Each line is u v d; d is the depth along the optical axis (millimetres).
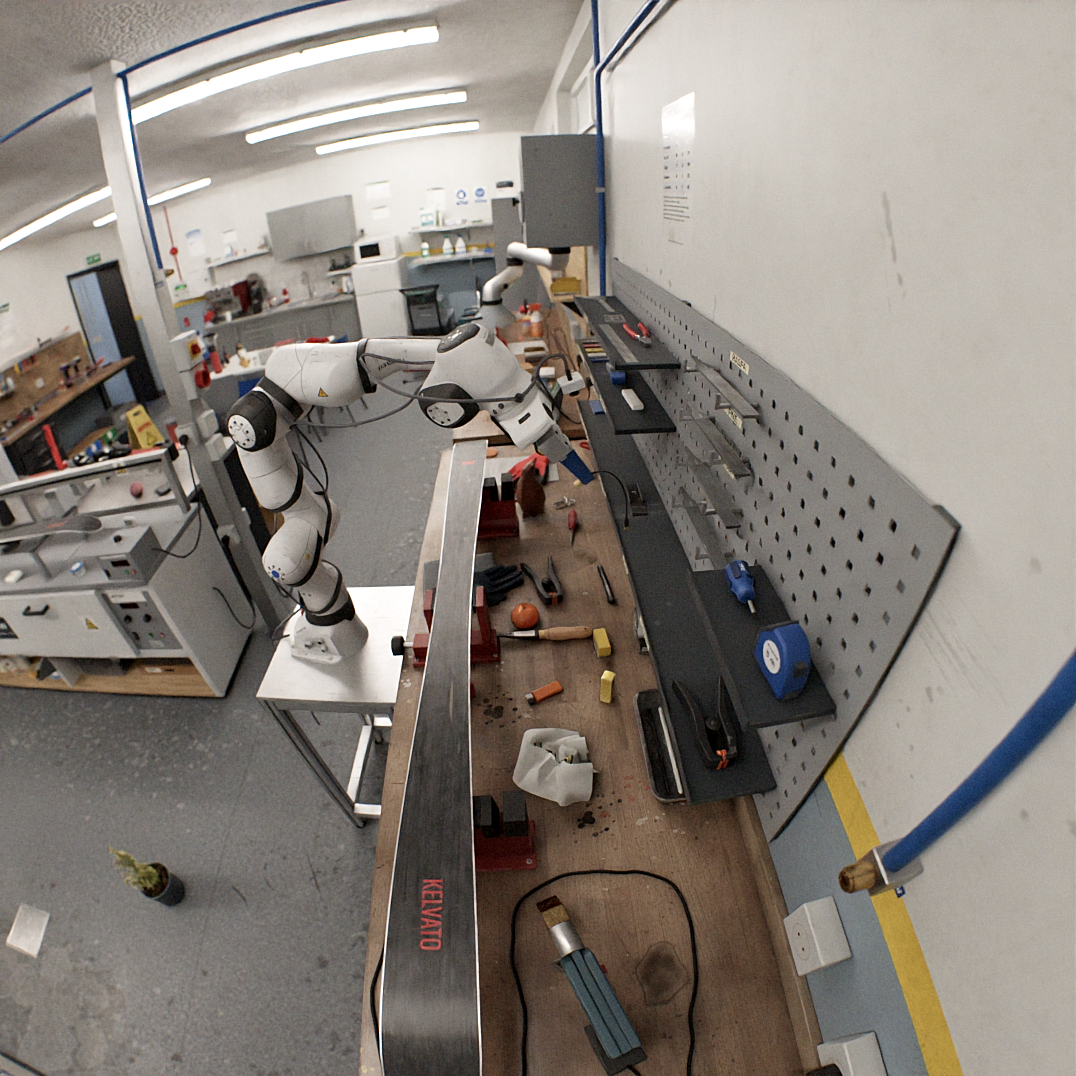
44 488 1771
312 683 1204
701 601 641
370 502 3406
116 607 1698
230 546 2147
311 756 1351
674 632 906
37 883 1258
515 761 933
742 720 509
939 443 346
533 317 3036
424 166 4978
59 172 1774
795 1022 507
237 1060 951
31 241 3268
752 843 732
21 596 1595
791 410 569
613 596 1257
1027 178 197
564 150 1433
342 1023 1103
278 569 1014
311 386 800
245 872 1478
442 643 955
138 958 1144
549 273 2869
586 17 1327
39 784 1623
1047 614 246
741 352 688
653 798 855
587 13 1299
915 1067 280
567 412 2177
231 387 3665
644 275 1215
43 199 2124
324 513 1127
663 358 1001
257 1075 926
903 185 314
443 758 758
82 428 4652
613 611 1238
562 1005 582
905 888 370
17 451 3165
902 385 382
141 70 1085
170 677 2107
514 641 1177
